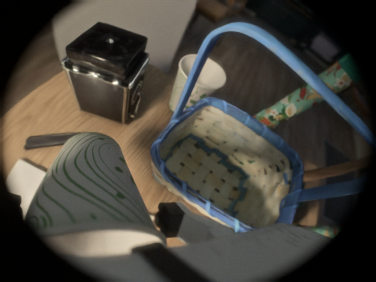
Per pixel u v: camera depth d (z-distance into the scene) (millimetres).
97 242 106
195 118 250
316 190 171
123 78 176
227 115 246
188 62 268
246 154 266
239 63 1928
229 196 280
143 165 259
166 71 917
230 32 2287
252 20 2979
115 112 237
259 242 61
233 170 300
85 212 60
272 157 248
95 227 54
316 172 269
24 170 189
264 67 2120
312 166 405
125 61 160
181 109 180
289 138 1607
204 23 2142
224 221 147
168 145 225
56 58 1107
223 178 294
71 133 232
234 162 282
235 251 53
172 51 787
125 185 92
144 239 101
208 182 281
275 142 234
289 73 2348
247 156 267
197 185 270
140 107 306
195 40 1836
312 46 3054
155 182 254
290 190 198
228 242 59
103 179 85
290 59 88
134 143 271
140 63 199
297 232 74
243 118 236
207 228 82
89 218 58
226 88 1609
